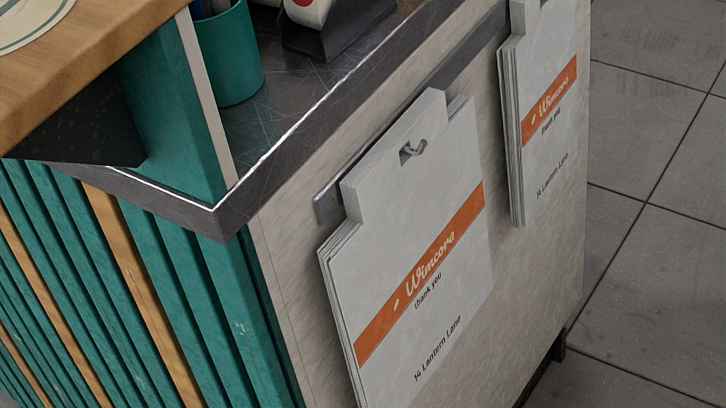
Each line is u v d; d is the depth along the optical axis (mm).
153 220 765
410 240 896
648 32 2291
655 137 2010
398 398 979
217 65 731
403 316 932
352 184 792
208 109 639
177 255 766
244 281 743
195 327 859
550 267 1391
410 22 826
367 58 787
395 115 847
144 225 768
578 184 1382
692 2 2369
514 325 1333
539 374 1602
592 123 2068
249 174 700
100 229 842
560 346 1590
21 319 1205
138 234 786
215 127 651
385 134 834
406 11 830
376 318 885
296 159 745
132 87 634
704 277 1717
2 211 960
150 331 924
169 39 582
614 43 2273
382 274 869
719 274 1717
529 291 1342
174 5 570
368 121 819
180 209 702
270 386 839
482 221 1026
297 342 835
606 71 2196
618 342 1639
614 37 2291
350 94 781
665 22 2315
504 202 1150
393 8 832
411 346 968
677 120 2042
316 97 755
